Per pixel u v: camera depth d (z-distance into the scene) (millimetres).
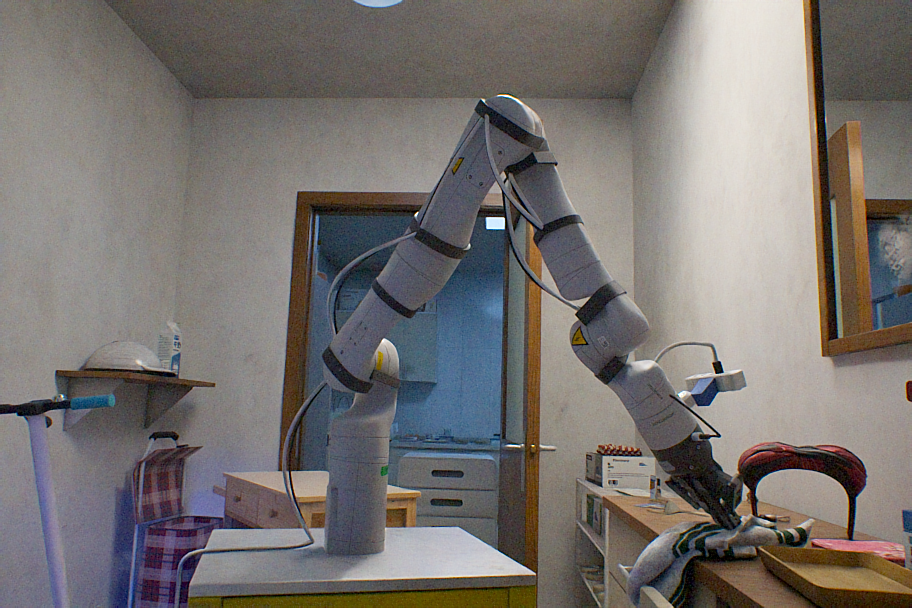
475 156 909
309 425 3412
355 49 2801
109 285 2593
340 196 3153
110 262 2596
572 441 2937
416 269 961
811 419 1316
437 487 3429
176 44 2799
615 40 2672
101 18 2492
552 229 895
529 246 2098
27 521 2159
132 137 2729
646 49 2729
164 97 2984
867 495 1115
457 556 1000
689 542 853
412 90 3145
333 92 3187
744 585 711
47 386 2242
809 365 1330
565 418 2953
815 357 1306
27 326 2137
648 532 1089
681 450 892
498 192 3125
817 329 1300
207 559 921
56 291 2276
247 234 3166
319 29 2660
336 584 835
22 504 2134
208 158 3235
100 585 2578
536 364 2042
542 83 3039
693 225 2132
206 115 3270
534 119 915
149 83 2851
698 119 2100
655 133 2669
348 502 996
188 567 2550
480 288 7079
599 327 879
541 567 2865
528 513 1977
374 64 2918
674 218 2360
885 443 1068
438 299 7087
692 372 2109
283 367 3060
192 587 790
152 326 2933
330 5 2500
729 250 1799
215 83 3129
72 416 2333
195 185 3218
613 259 3047
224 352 3086
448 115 3197
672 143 2407
